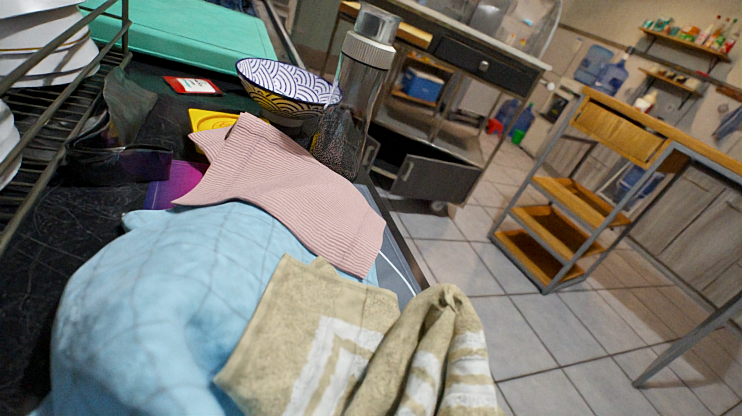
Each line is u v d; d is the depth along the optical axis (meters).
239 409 0.169
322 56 3.730
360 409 0.176
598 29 4.017
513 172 3.496
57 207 0.249
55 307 0.196
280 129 0.485
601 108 1.637
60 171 0.277
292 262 0.237
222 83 0.539
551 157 3.892
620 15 3.809
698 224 2.619
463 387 0.195
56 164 0.254
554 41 4.521
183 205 0.278
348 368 0.196
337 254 0.295
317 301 0.221
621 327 1.933
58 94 0.327
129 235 0.207
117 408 0.117
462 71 1.723
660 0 3.468
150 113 0.395
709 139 3.045
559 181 2.057
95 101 0.336
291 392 0.174
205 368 0.170
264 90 0.429
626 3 3.761
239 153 0.352
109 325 0.134
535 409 1.267
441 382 0.213
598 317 1.928
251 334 0.172
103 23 0.455
